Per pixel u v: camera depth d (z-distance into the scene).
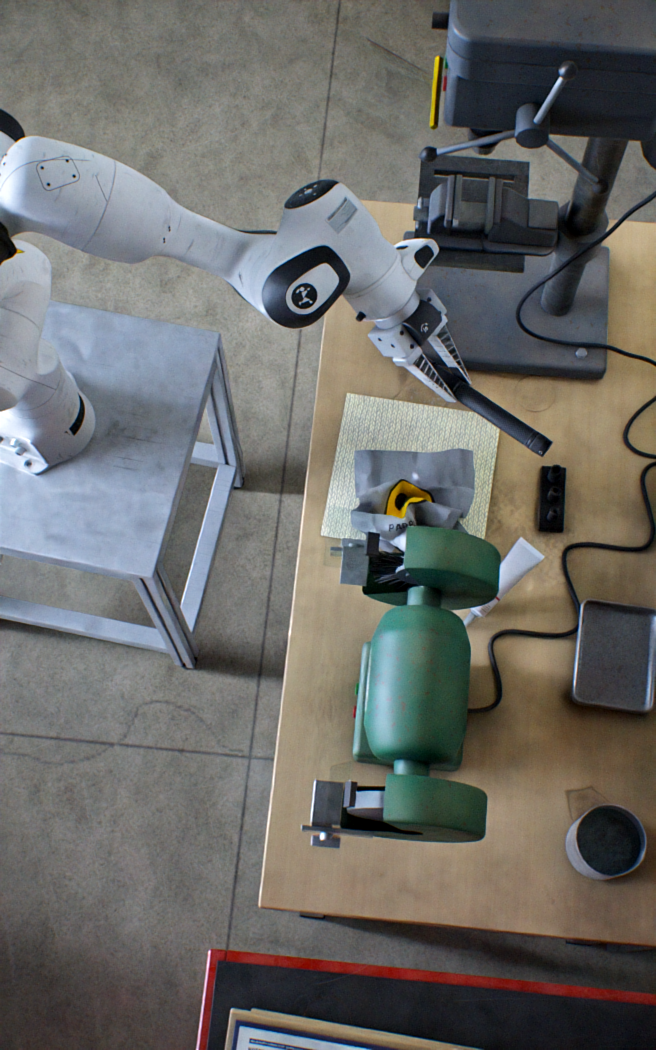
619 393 1.928
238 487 2.732
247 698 2.584
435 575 1.598
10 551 2.047
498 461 1.892
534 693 1.772
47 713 2.577
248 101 3.084
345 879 1.689
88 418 2.071
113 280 2.918
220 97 3.089
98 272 2.926
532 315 1.935
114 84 3.105
